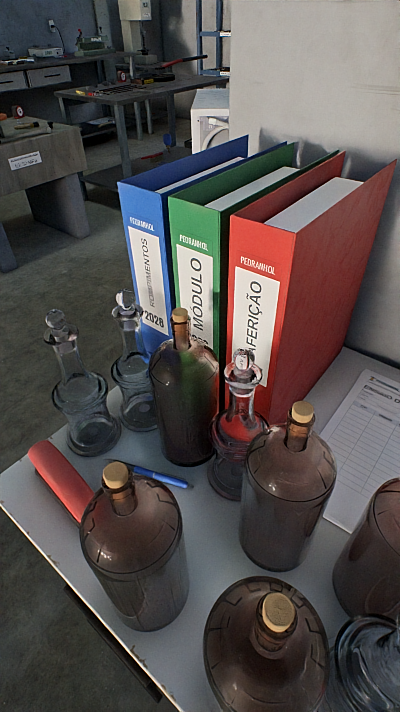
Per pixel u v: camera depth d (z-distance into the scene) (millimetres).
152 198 452
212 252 436
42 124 2520
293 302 426
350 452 577
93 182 3177
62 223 2864
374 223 562
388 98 519
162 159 3598
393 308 672
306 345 538
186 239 451
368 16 488
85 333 2014
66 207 2715
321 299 506
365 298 696
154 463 575
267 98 619
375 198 514
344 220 450
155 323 591
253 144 676
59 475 500
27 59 3904
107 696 950
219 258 435
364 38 502
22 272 2495
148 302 572
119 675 979
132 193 469
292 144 593
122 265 2538
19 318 2123
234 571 463
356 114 553
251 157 546
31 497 539
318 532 495
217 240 422
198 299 495
